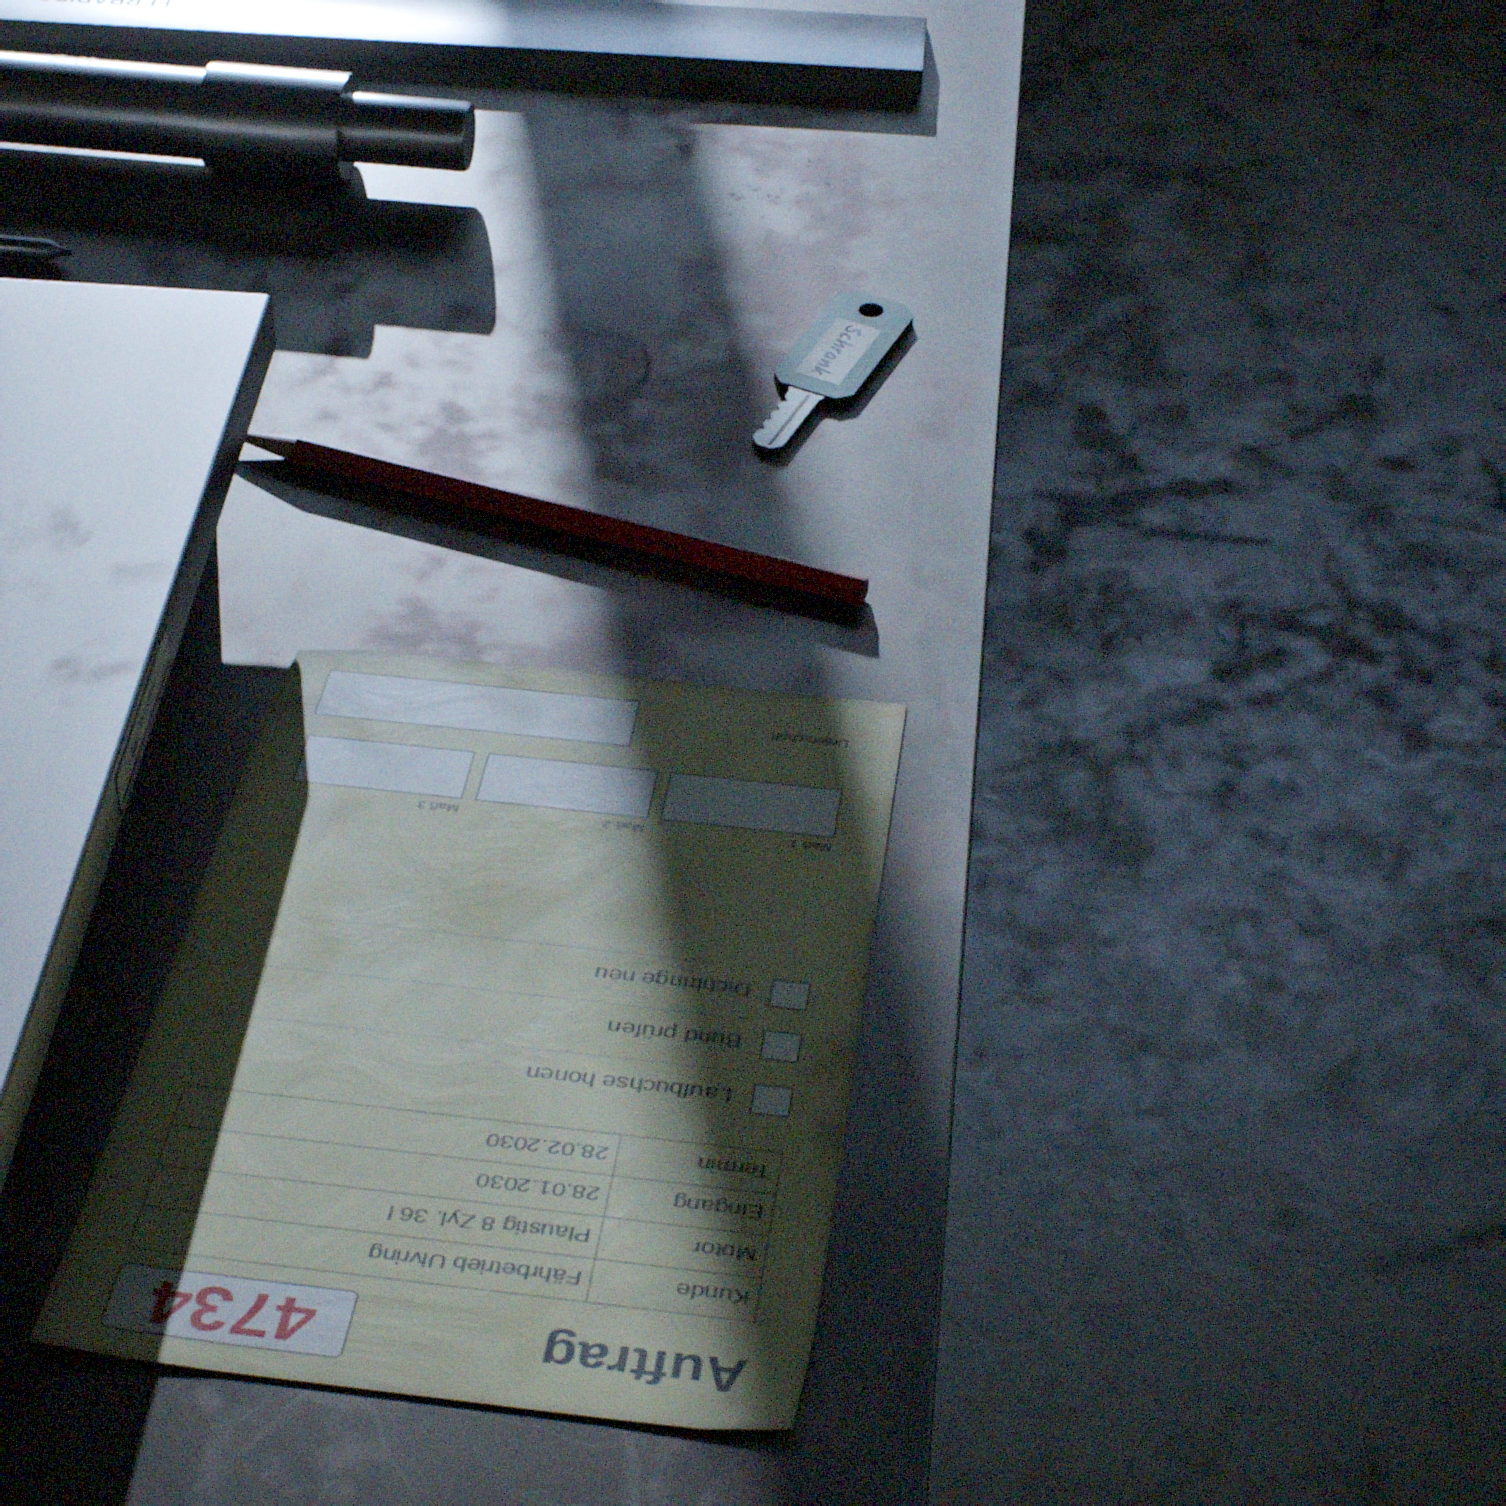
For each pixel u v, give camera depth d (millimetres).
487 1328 616
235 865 708
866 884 707
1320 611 1906
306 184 913
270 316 793
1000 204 911
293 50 962
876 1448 597
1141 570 1932
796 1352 612
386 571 785
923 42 962
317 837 715
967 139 937
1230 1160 1590
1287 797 1786
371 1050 668
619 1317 618
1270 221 2217
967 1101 1616
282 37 960
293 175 911
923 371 851
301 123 894
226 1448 595
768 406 838
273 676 755
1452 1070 1637
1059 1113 1611
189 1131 651
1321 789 1791
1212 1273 1538
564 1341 614
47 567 713
